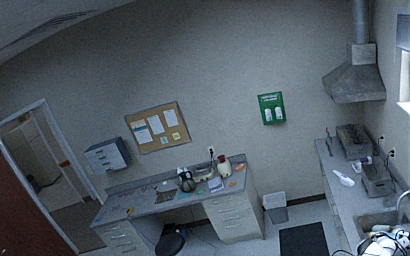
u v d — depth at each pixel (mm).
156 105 2216
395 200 2304
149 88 2083
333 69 2648
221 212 2728
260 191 3345
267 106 2674
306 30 2294
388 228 2237
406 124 2052
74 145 2034
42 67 1413
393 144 2427
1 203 1589
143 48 1827
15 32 641
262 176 3217
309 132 3050
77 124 1931
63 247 2562
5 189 1652
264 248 3091
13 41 754
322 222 3427
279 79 2535
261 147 2966
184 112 2383
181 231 3021
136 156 2444
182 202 2442
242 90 2474
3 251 1543
